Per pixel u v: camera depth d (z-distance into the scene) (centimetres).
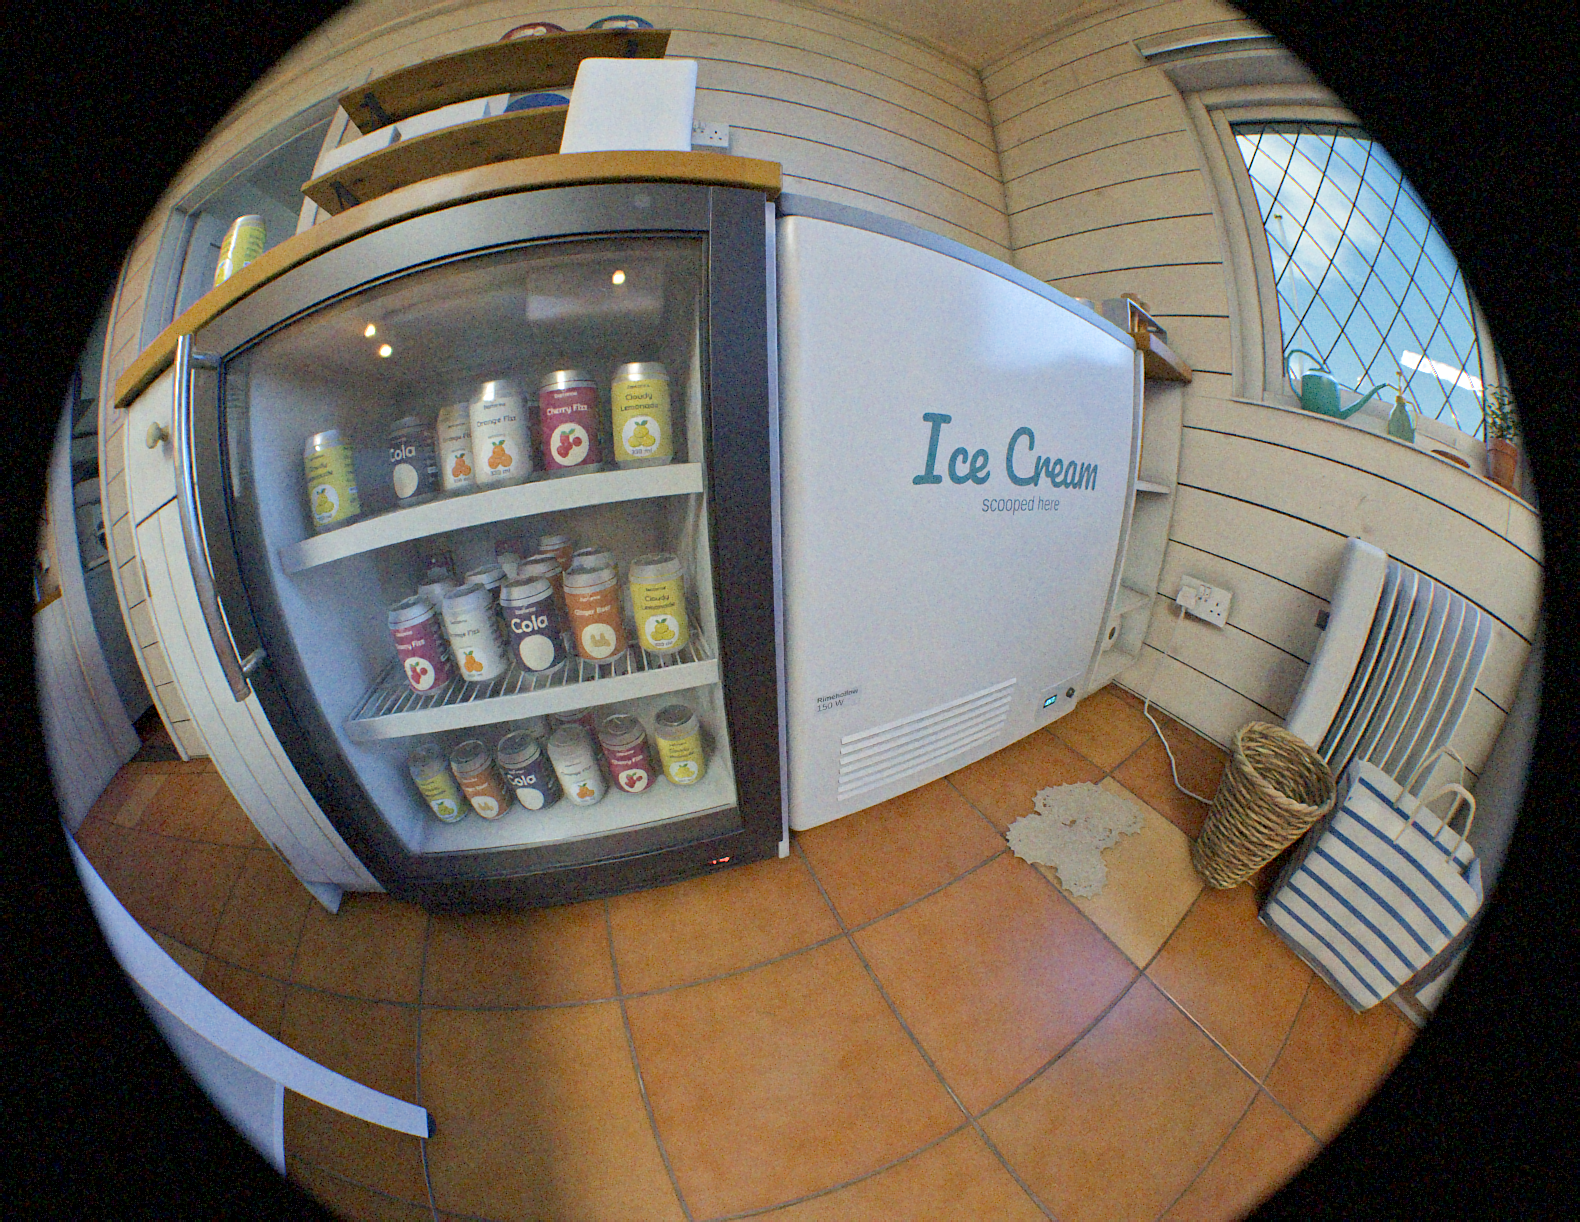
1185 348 61.7
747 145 62.4
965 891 54.6
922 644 57.1
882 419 42.8
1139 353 55.8
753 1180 17.1
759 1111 26.0
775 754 47.6
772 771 48.4
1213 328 52.1
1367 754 22.3
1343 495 34.1
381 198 12.5
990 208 88.6
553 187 20.3
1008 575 59.4
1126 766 73.8
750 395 32.4
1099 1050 25.0
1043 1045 28.8
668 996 40.2
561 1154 15.8
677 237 25.2
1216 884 39.6
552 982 38.8
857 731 58.5
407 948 35.3
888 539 48.7
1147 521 85.8
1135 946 37.4
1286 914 24.6
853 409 41.2
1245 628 64.1
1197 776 65.1
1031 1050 28.7
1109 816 61.6
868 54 51.4
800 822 62.0
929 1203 12.3
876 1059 32.0
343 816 28.2
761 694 43.7
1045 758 80.7
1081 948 40.5
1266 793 31.3
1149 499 83.9
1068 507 60.3
